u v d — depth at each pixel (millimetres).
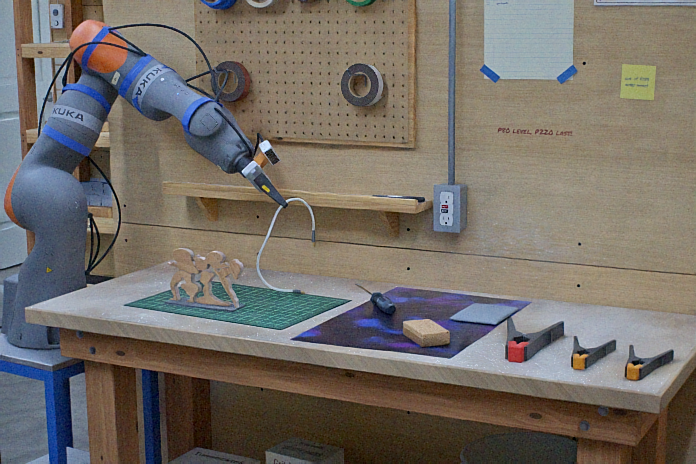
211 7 3119
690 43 2645
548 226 2867
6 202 3093
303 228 3176
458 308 2814
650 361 2317
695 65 2648
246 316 2756
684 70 2661
